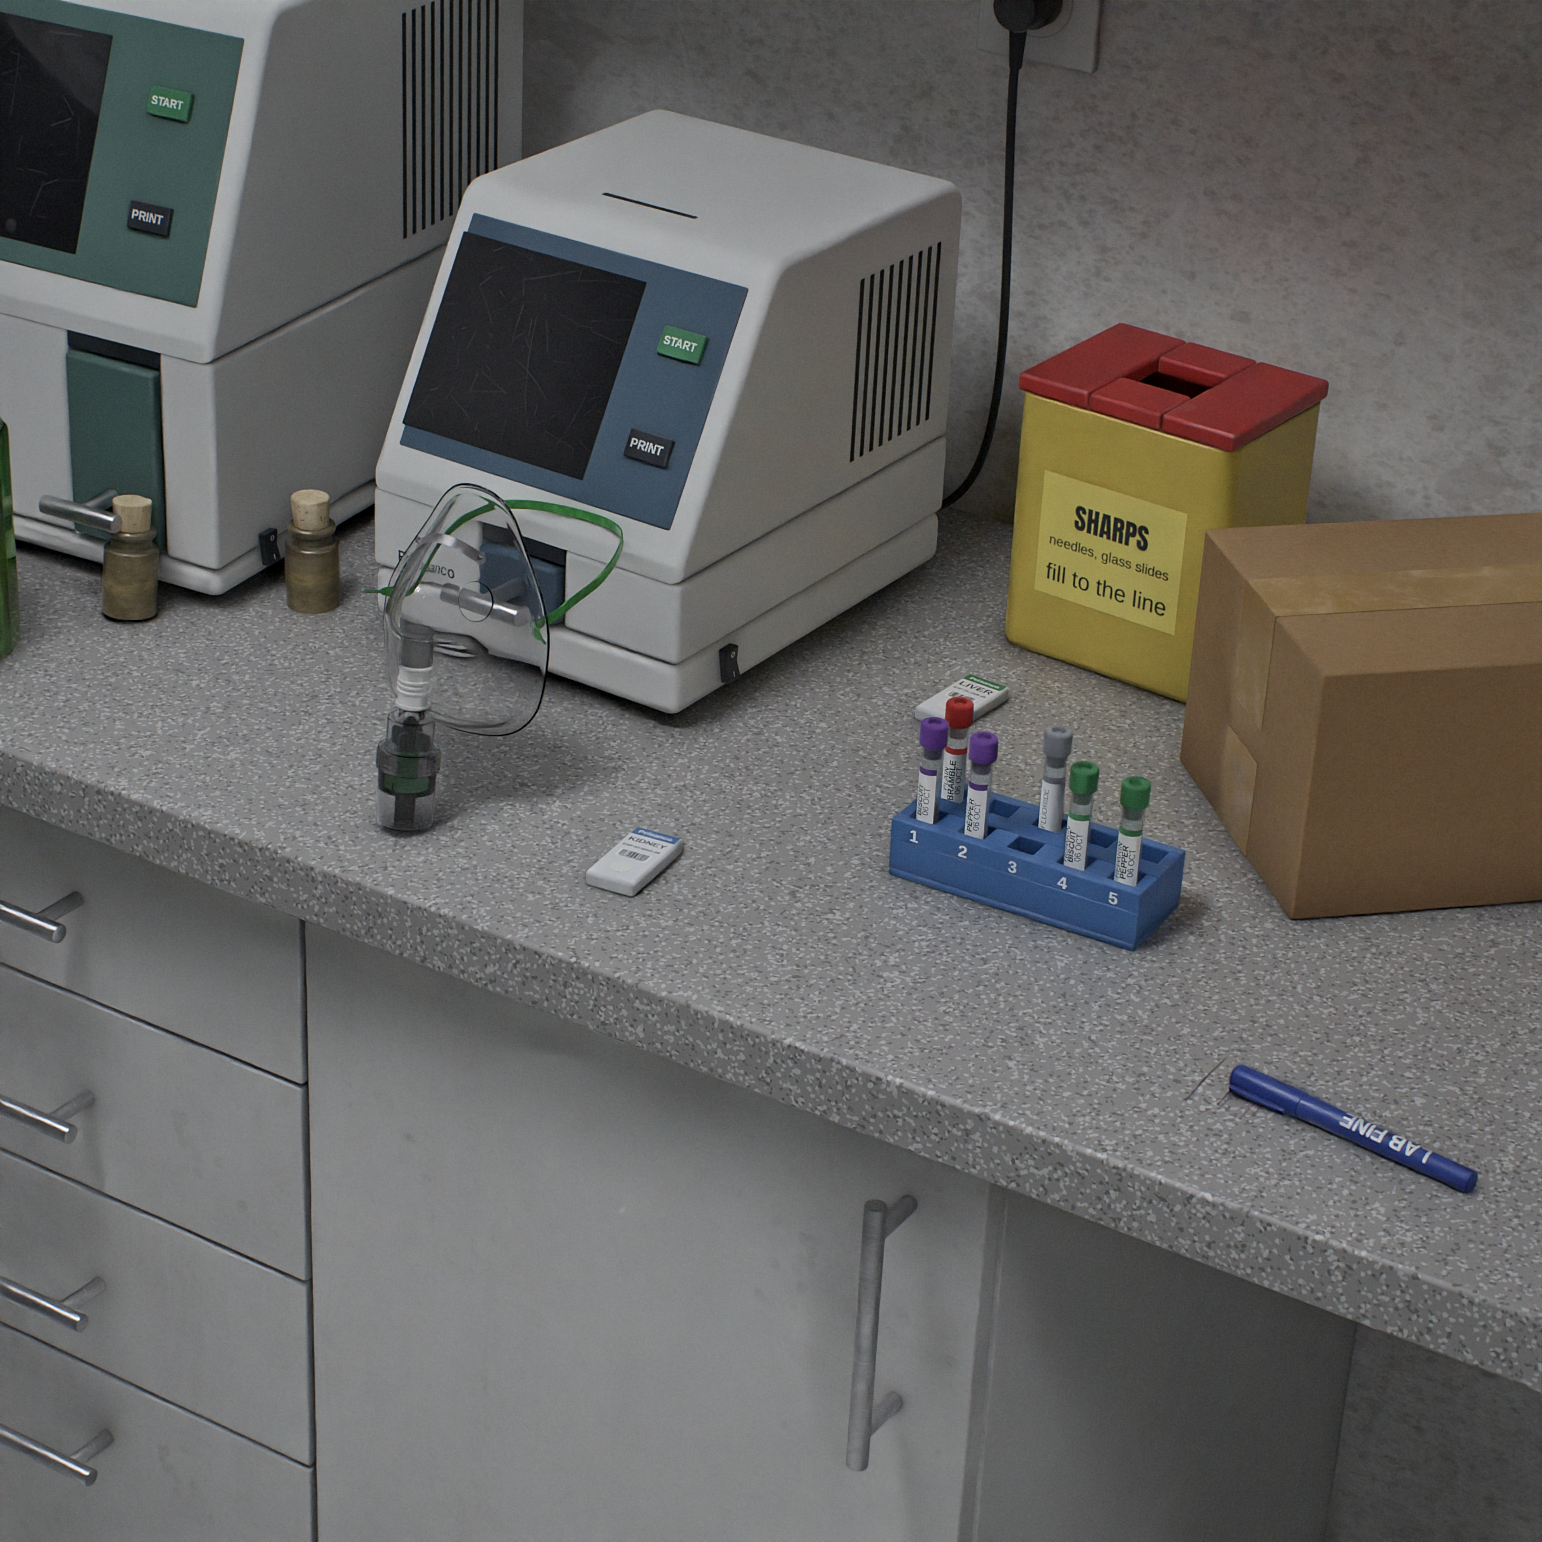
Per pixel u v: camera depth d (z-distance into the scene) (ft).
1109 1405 6.706
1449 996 6.017
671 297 6.659
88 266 6.966
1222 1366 7.264
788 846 6.384
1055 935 6.141
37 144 6.997
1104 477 6.880
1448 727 6.097
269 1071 6.751
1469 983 6.059
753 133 7.265
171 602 7.184
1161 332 7.365
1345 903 6.226
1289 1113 5.653
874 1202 5.848
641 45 7.797
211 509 7.030
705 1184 6.213
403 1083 6.537
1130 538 6.894
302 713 6.768
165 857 6.455
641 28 7.780
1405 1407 8.100
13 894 6.939
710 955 6.027
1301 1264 5.401
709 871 6.288
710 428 6.590
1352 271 7.075
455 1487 6.903
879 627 7.231
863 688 6.975
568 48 7.908
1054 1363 6.369
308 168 7.007
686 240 6.674
